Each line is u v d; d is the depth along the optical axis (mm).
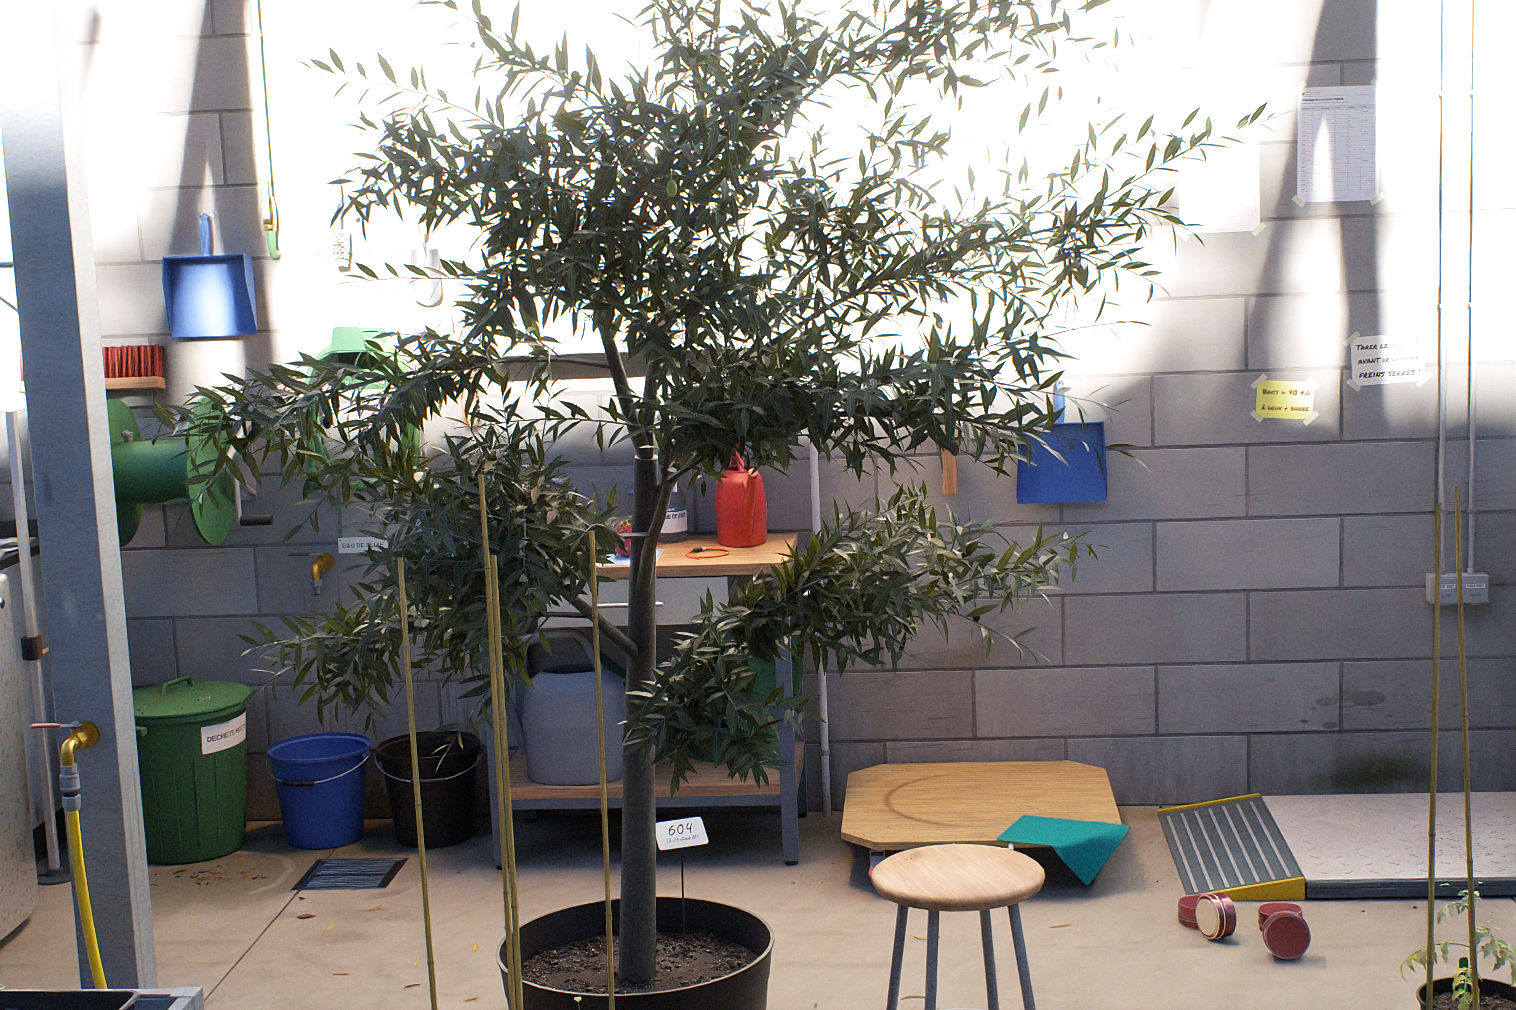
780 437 2999
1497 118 5552
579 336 5661
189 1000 2613
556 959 3932
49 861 5648
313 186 5810
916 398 2861
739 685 3211
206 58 5777
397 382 2996
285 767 5770
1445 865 5169
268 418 3106
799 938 4995
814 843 5698
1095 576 5818
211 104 5795
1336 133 5585
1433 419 5685
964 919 5076
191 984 4861
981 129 5654
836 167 5697
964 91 5642
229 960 5004
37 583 5845
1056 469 5747
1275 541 5767
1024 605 5845
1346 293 5653
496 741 2678
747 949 3941
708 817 5968
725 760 3185
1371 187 5601
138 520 5864
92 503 4072
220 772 5739
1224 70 5584
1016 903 3851
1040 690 5879
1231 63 5580
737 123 2672
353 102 5766
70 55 4012
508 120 5742
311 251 5838
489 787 5548
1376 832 5440
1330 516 5748
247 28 5756
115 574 4159
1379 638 5787
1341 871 5156
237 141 5806
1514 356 5644
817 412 2985
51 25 3935
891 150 3370
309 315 5866
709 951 3941
